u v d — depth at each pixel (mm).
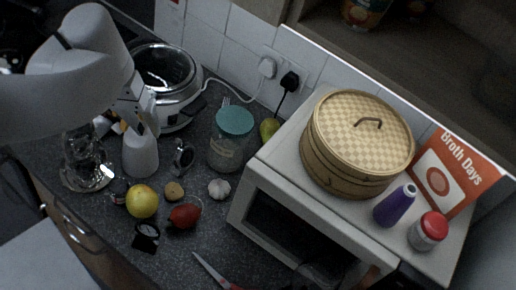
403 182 809
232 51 1165
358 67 594
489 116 580
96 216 895
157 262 864
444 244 735
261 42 1081
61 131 443
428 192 783
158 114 969
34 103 399
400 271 685
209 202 984
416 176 805
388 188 791
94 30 514
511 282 643
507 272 681
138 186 878
